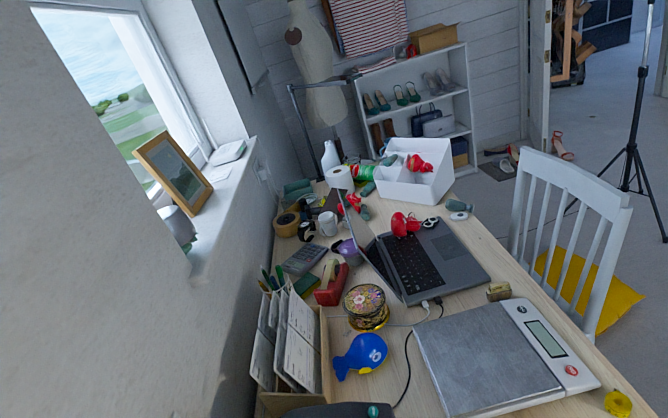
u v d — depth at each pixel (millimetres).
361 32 2300
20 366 308
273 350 718
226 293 781
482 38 2572
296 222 1242
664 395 1117
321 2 2269
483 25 2527
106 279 440
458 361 635
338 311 878
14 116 377
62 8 768
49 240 376
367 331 793
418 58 2271
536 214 2089
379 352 698
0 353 295
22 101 393
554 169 945
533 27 2417
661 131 2463
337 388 696
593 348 616
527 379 572
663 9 4638
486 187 2505
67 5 789
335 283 940
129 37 1220
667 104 2775
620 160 2309
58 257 380
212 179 1099
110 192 496
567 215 2001
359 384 690
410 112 2758
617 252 788
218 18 1521
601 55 4336
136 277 498
